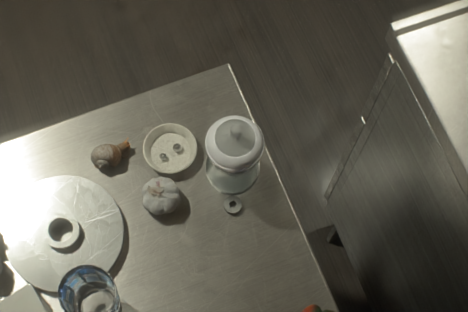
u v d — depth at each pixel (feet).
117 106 3.524
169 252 3.277
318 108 6.577
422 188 3.812
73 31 6.885
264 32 6.849
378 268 5.027
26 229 3.267
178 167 3.400
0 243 3.300
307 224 6.213
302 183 6.339
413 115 3.610
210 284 3.225
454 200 3.471
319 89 6.641
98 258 3.219
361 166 4.658
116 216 3.283
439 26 3.505
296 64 6.730
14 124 6.568
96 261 3.214
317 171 6.374
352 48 6.781
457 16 3.525
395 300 4.888
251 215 3.330
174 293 3.214
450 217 3.581
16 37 6.876
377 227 4.756
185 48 6.802
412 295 4.517
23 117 6.590
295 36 6.831
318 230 6.194
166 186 3.240
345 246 5.664
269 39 6.823
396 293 4.818
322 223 6.214
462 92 3.382
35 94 6.667
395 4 6.943
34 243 3.245
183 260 3.264
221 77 3.568
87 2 6.993
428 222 3.884
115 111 3.515
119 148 3.376
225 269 3.247
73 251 3.231
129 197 3.368
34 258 3.221
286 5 6.948
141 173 3.407
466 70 3.421
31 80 6.716
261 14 6.916
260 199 3.355
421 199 3.875
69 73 6.734
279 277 3.231
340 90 6.635
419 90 3.441
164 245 3.289
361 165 4.651
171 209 3.247
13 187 3.392
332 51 6.772
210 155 3.014
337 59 6.743
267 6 6.946
